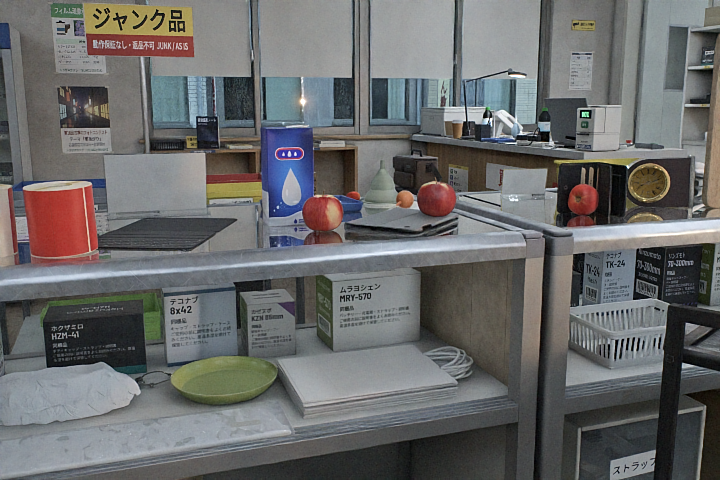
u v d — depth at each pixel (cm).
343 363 142.5
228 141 480.8
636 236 132.6
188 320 149.4
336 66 504.5
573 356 155.4
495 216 148.0
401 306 162.8
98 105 452.6
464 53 534.8
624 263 184.3
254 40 482.0
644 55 555.0
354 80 509.7
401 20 517.2
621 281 185.0
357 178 489.7
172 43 293.3
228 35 479.5
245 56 485.6
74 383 124.0
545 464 135.3
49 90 441.9
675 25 562.1
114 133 458.8
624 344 146.9
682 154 349.1
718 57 149.2
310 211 126.6
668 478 84.4
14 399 120.9
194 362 144.5
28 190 106.2
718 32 465.3
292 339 156.2
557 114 385.0
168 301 147.3
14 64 393.4
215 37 477.0
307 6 490.3
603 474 160.3
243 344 160.6
